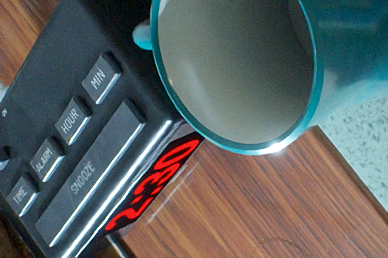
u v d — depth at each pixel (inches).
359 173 19.07
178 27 16.45
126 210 22.40
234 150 15.80
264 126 16.19
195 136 20.99
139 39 17.19
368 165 18.89
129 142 20.23
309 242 21.43
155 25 16.13
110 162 20.70
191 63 16.65
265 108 16.75
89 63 20.45
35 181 22.73
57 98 21.41
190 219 23.54
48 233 22.74
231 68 17.12
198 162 22.84
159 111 19.58
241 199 22.33
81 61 20.59
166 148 20.35
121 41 19.86
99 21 19.98
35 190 22.66
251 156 21.78
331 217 20.85
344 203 20.54
